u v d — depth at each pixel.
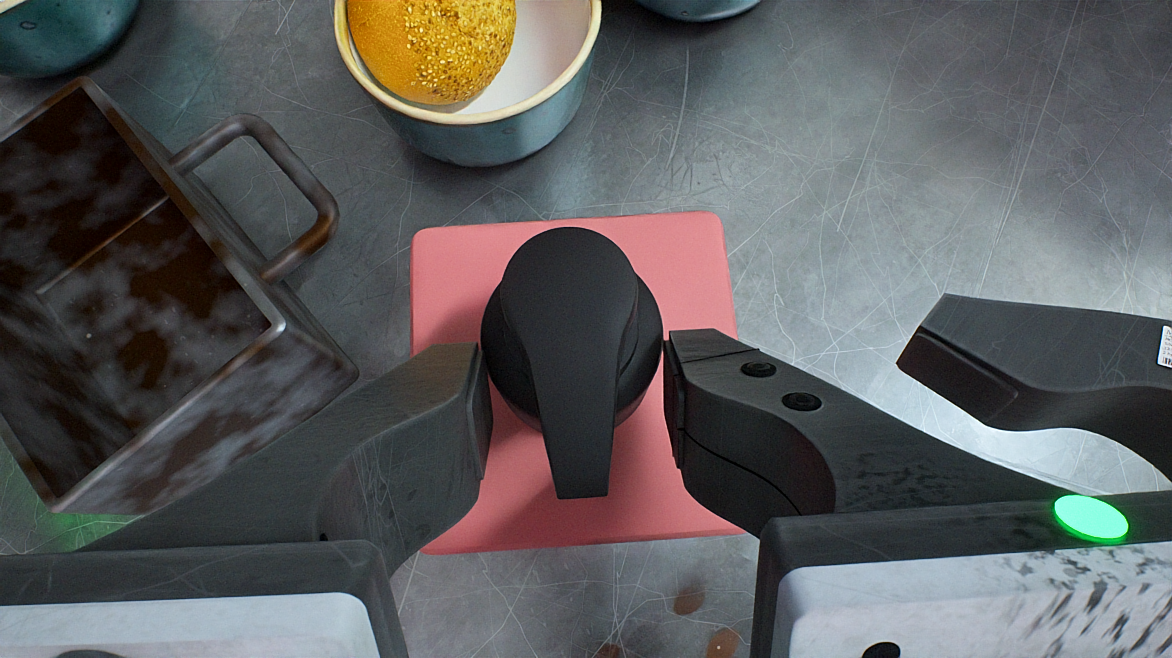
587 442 0.098
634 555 0.265
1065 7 0.333
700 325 0.156
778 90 0.320
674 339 0.118
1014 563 0.051
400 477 0.098
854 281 0.294
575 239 0.103
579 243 0.103
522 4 0.316
